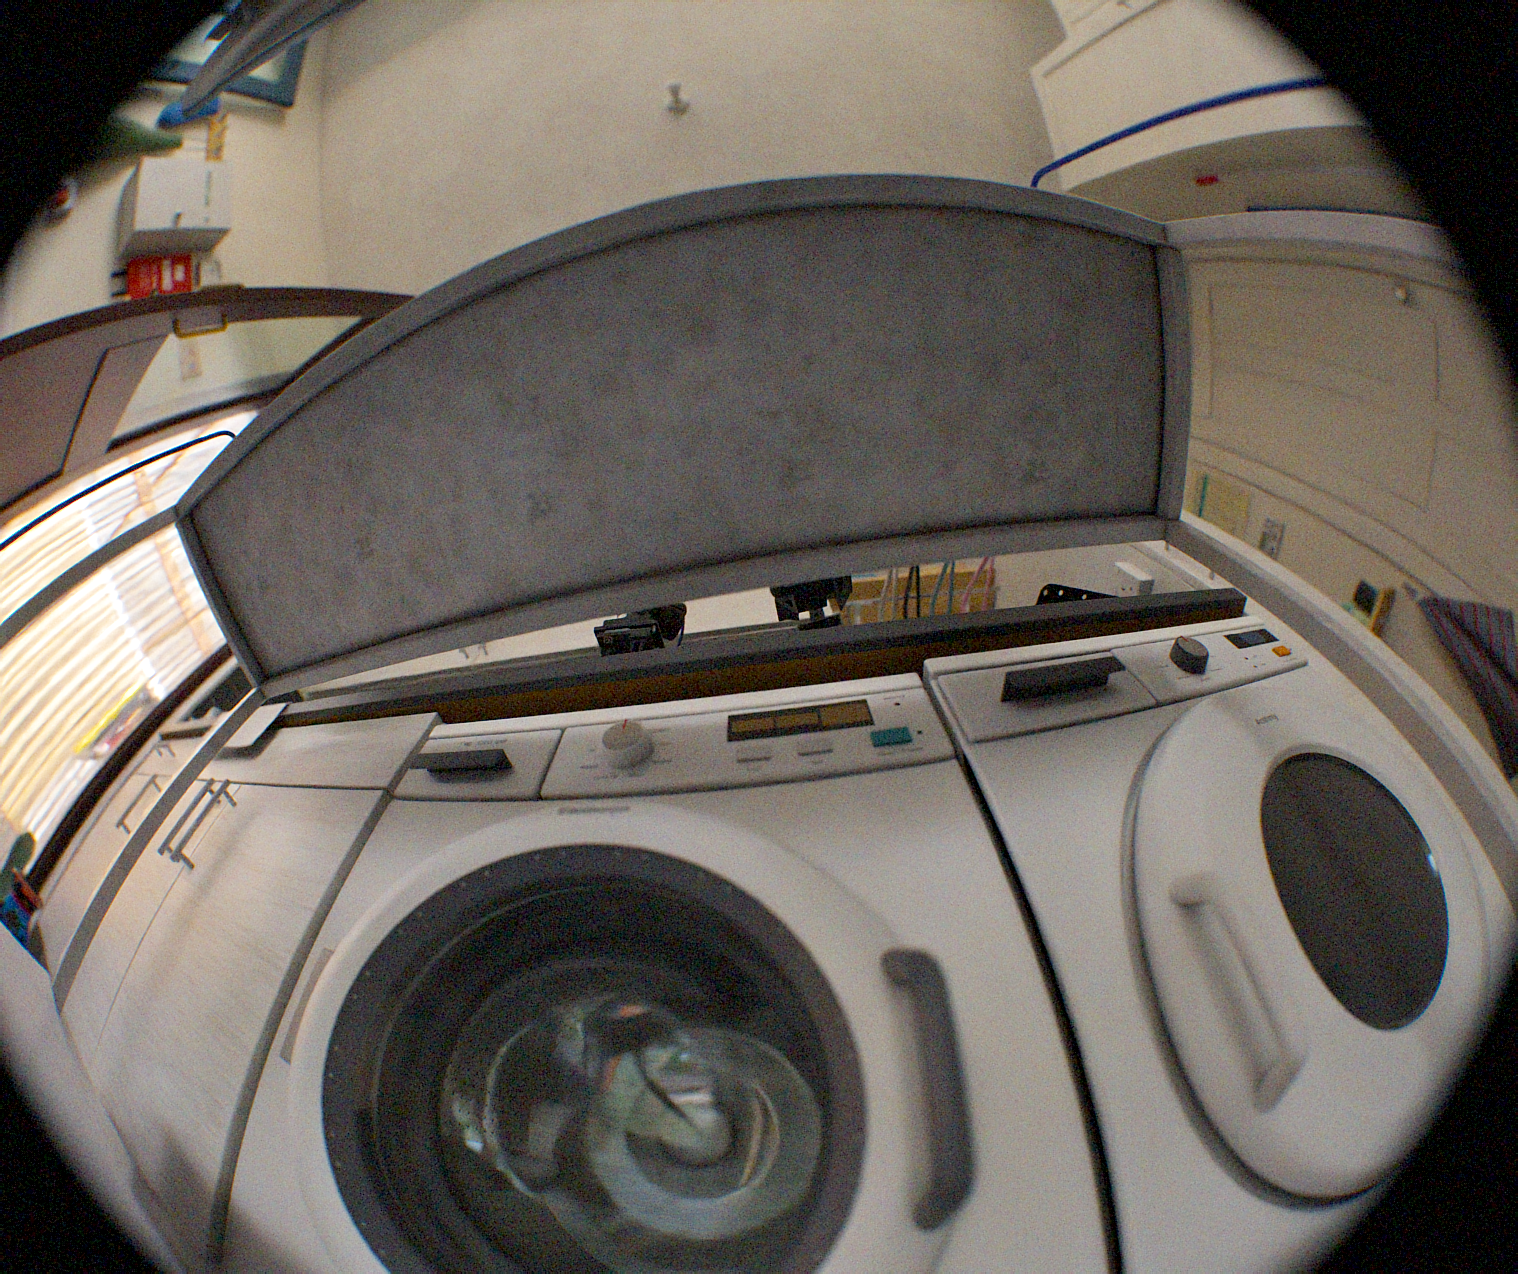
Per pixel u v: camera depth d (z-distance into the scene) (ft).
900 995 0.685
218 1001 0.651
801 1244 0.369
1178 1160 0.264
